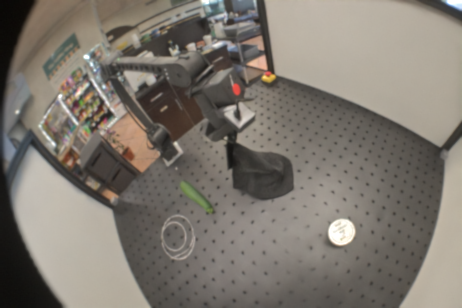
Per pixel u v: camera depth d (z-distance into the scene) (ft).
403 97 1.959
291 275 1.158
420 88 1.651
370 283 0.948
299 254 1.307
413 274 0.809
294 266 1.223
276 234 1.482
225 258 1.314
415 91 1.742
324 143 2.218
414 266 0.873
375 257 1.117
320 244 1.350
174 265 1.195
